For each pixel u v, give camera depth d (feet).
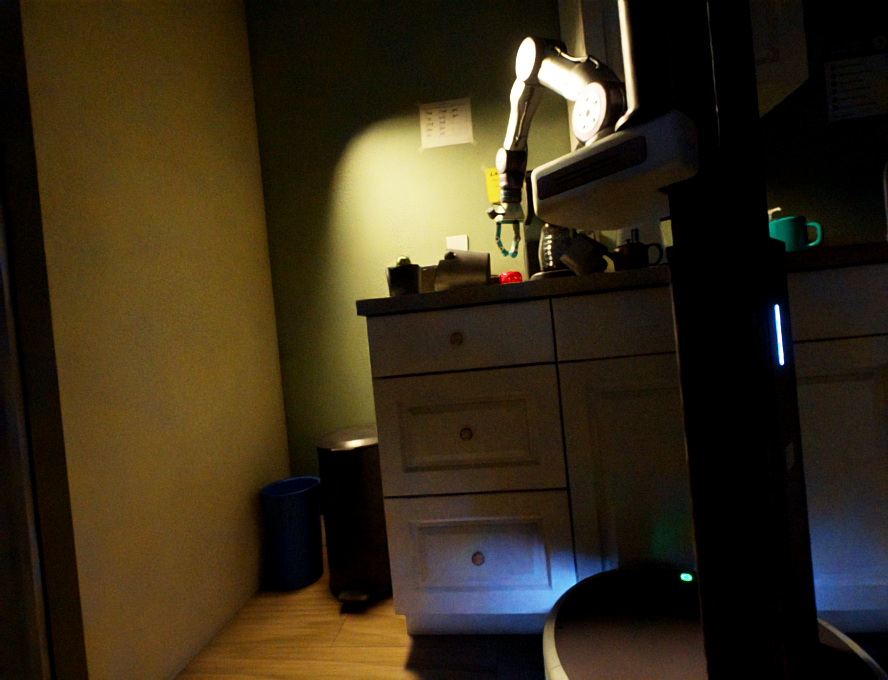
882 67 4.735
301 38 5.605
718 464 1.909
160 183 3.928
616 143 1.916
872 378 3.026
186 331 4.078
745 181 1.951
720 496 1.912
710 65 1.855
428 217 5.431
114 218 3.413
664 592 2.844
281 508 4.664
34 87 2.892
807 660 2.012
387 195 5.495
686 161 1.755
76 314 3.033
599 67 2.486
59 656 2.906
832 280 3.037
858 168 4.788
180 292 4.049
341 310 5.604
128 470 3.326
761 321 1.814
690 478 2.003
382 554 4.427
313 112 5.603
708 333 1.900
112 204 3.407
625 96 2.325
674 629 2.501
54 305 2.888
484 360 3.370
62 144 3.048
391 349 3.466
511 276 3.767
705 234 1.916
